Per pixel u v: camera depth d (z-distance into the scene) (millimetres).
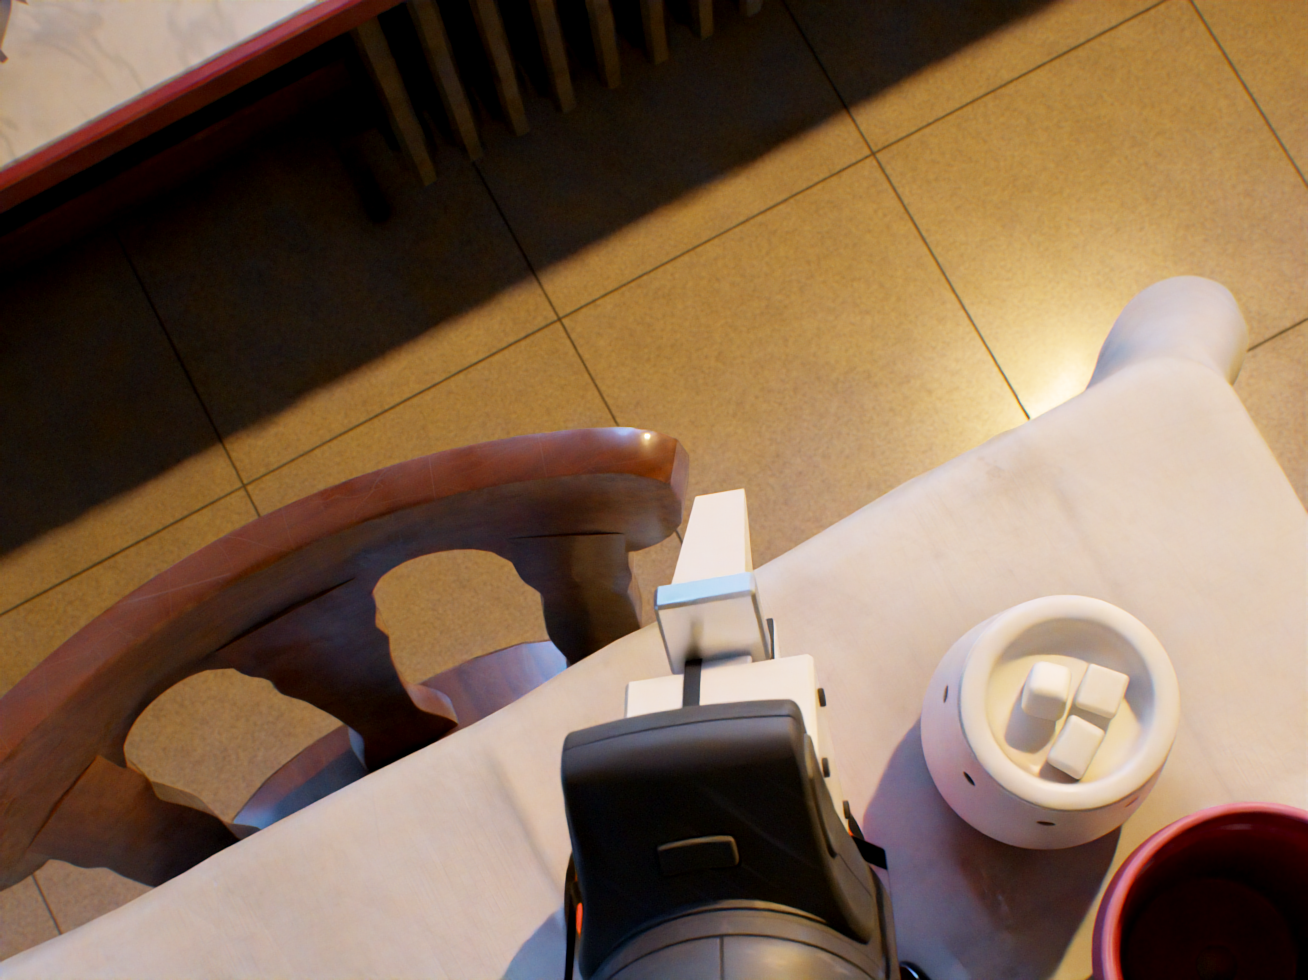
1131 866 912
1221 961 1026
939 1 1909
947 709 942
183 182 1920
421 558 1860
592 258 1893
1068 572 1062
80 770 1088
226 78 1308
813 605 1068
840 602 1067
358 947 1056
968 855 1043
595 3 1606
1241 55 1881
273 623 1100
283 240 1916
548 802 1060
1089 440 1071
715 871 527
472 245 1903
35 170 1299
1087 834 966
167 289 1917
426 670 1844
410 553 1091
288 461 1883
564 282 1891
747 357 1869
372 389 1888
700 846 523
